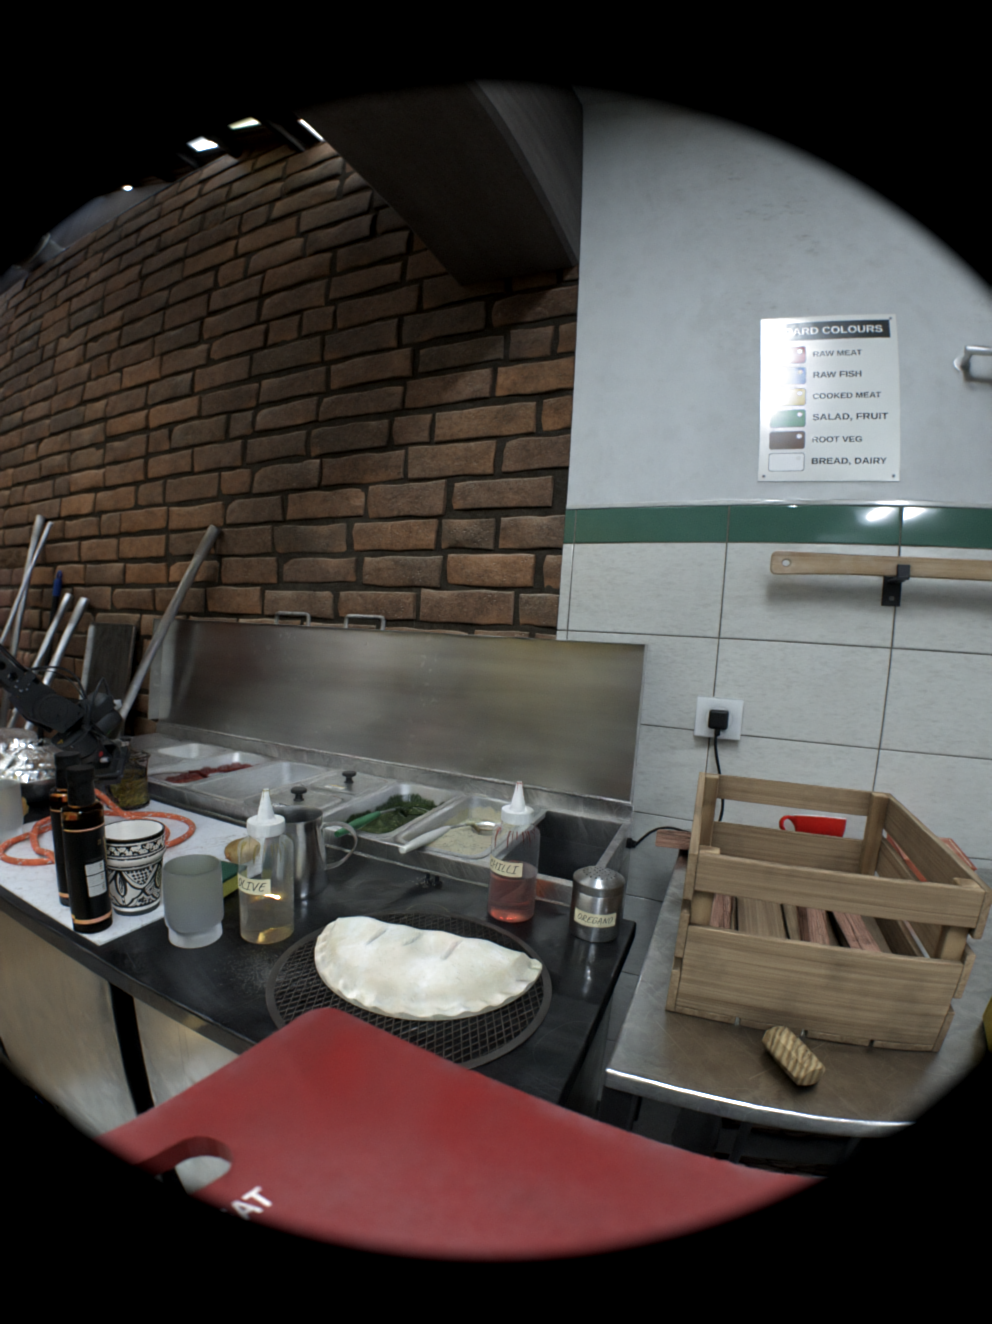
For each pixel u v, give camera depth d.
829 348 0.966
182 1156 0.192
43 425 2.012
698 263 1.050
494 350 1.239
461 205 0.972
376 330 1.360
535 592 1.240
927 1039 0.445
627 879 1.141
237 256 1.562
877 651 0.970
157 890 0.714
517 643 1.227
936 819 0.939
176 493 1.686
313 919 0.739
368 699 1.383
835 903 0.476
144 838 0.683
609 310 1.130
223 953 0.638
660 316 1.090
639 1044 0.486
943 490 0.913
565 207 1.038
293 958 0.639
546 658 1.200
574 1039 0.529
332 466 1.430
